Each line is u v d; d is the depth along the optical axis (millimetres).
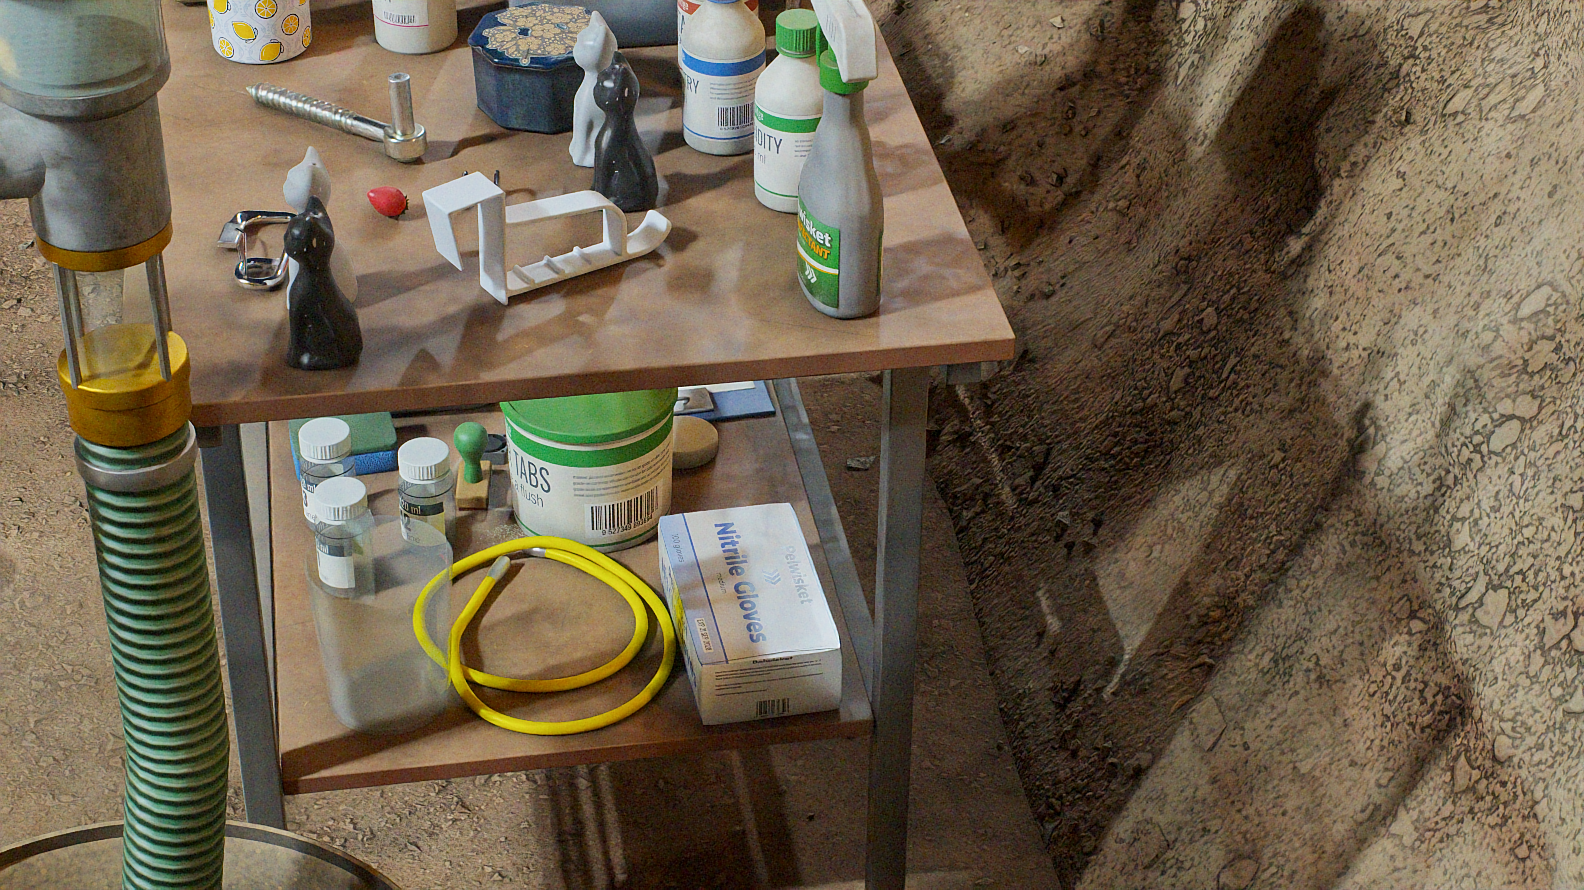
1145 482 2781
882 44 2295
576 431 2464
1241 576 2567
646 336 1926
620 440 2473
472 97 2211
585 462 2478
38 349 3311
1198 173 2930
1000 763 2725
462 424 2578
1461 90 2534
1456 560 2300
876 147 2152
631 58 2269
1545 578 2174
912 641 2309
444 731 2336
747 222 2055
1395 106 2632
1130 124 3142
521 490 2534
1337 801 2334
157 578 1631
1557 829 2070
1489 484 2280
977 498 3025
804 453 2708
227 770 1752
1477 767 2188
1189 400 2770
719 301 1964
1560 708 2104
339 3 2345
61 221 1491
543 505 2520
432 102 2203
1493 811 2152
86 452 1591
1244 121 2887
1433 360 2397
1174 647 2604
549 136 2160
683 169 2119
